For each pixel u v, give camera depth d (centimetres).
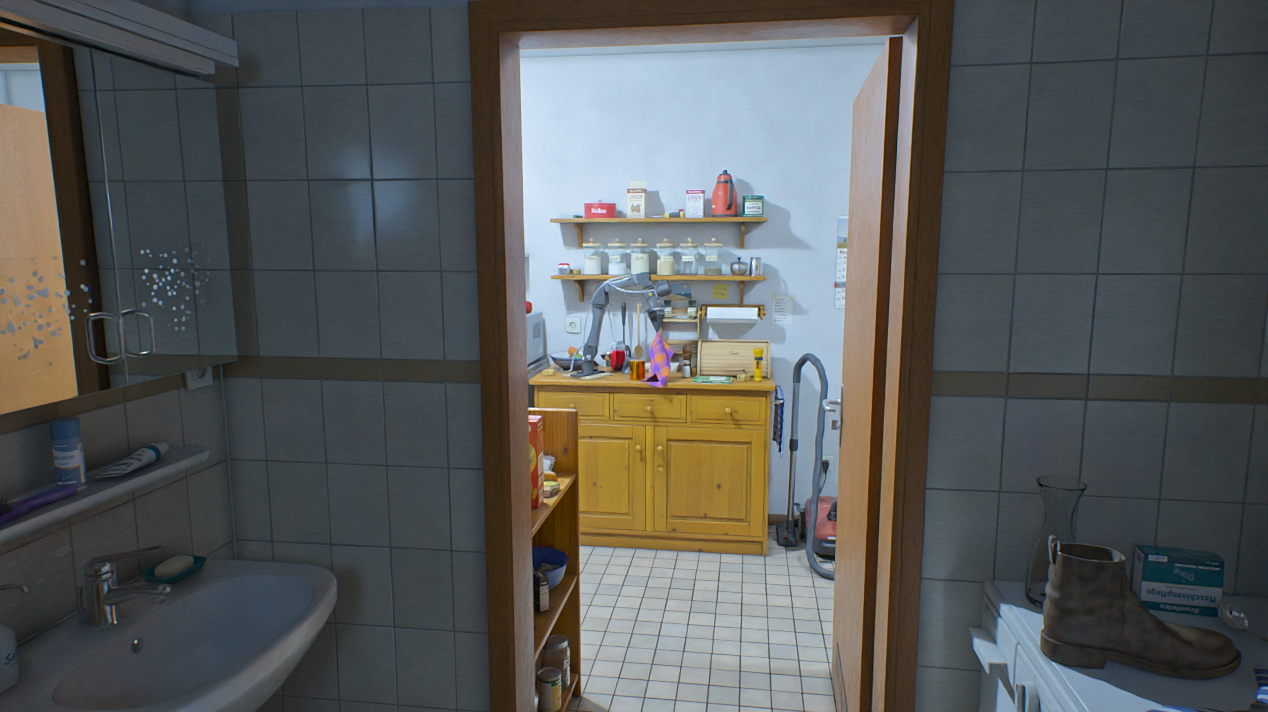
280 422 188.1
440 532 186.4
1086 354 159.8
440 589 188.5
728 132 402.9
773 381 381.7
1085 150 154.3
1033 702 132.3
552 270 426.8
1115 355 159.1
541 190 421.2
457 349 179.0
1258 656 133.9
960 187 158.5
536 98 414.4
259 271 183.1
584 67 408.5
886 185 177.0
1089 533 164.9
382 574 190.2
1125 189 154.3
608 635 310.3
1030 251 158.5
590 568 373.0
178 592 157.8
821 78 392.7
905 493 166.3
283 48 174.4
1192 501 161.2
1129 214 154.9
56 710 119.2
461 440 182.2
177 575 160.7
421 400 182.1
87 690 133.9
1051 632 131.4
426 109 171.8
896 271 168.7
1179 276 155.3
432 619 190.0
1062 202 156.3
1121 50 150.9
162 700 144.8
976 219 159.0
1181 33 149.1
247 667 130.0
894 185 176.7
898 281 166.2
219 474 188.7
